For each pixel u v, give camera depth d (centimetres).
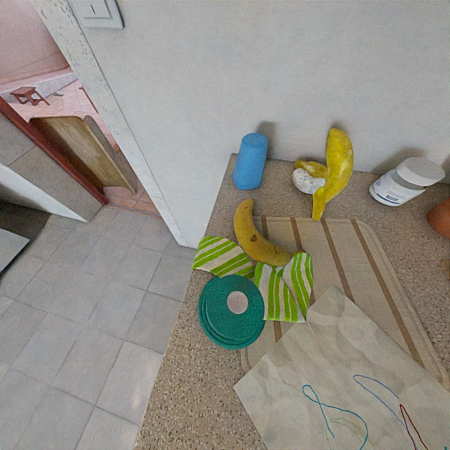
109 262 120.2
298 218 30.6
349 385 18.6
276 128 34.0
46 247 128.0
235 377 19.5
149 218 139.8
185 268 116.3
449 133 27.5
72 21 27.5
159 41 27.0
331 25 21.3
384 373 19.0
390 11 19.3
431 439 16.5
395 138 30.1
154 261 119.6
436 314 22.2
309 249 27.3
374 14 19.8
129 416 79.1
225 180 36.7
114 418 78.9
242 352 20.5
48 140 105.5
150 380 85.7
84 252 124.9
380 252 26.7
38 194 110.7
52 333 97.9
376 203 32.2
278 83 27.7
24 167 91.6
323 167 33.2
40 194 109.6
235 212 29.0
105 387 84.8
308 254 24.8
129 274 115.1
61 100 332.5
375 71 23.7
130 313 102.3
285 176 36.8
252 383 18.9
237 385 18.9
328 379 18.9
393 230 29.0
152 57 29.1
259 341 21.0
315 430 17.1
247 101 31.2
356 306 22.7
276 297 22.3
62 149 111.5
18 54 352.5
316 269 25.6
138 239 129.5
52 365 90.1
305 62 24.7
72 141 106.4
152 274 114.7
